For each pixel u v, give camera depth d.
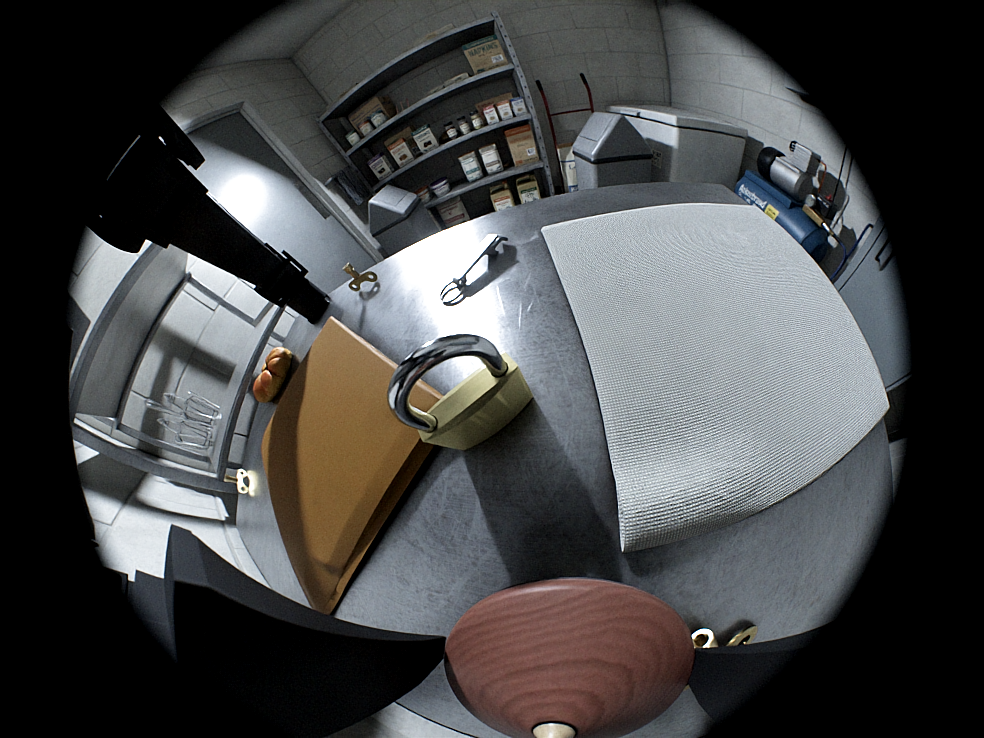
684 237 0.112
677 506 0.057
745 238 0.088
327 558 0.102
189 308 0.367
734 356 0.073
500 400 0.086
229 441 0.266
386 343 0.186
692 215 0.116
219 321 0.503
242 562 0.136
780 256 0.067
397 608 0.083
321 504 0.123
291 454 0.163
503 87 0.803
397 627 0.076
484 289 0.165
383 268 0.275
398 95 0.804
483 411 0.083
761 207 0.351
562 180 1.372
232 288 0.546
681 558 0.053
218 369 0.503
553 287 0.140
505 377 0.080
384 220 1.219
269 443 0.198
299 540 0.115
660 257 0.114
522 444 0.105
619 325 0.107
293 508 0.132
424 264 0.226
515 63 0.500
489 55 0.472
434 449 0.122
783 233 0.066
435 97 0.712
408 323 0.185
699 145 0.428
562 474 0.091
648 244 0.122
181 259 0.218
